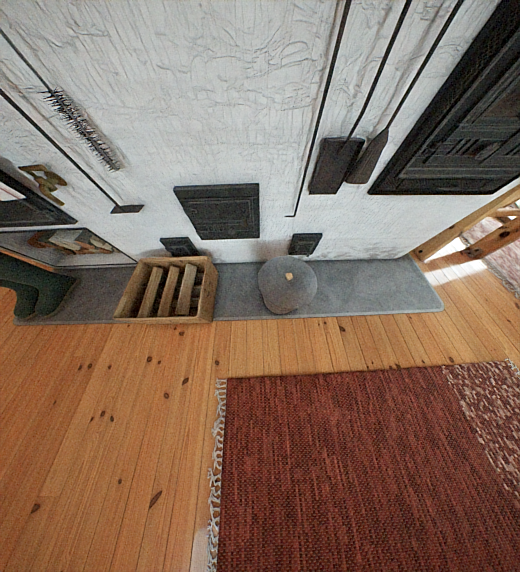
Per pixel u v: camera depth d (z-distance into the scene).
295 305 0.507
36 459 0.497
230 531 0.418
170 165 0.403
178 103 0.296
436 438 0.511
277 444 0.513
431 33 0.229
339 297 0.801
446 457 0.487
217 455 0.504
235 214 0.526
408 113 0.318
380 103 0.303
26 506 0.444
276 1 0.206
